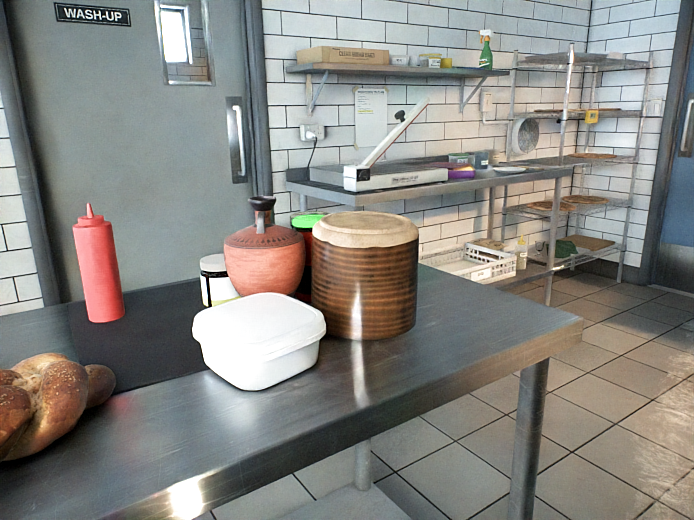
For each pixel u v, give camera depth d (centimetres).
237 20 228.0
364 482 139.2
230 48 229.0
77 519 42.7
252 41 225.9
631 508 161.4
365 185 210.6
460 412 214.1
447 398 66.2
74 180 205.7
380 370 66.3
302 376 65.2
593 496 166.6
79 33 195.4
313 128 248.6
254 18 224.0
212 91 228.8
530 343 74.4
